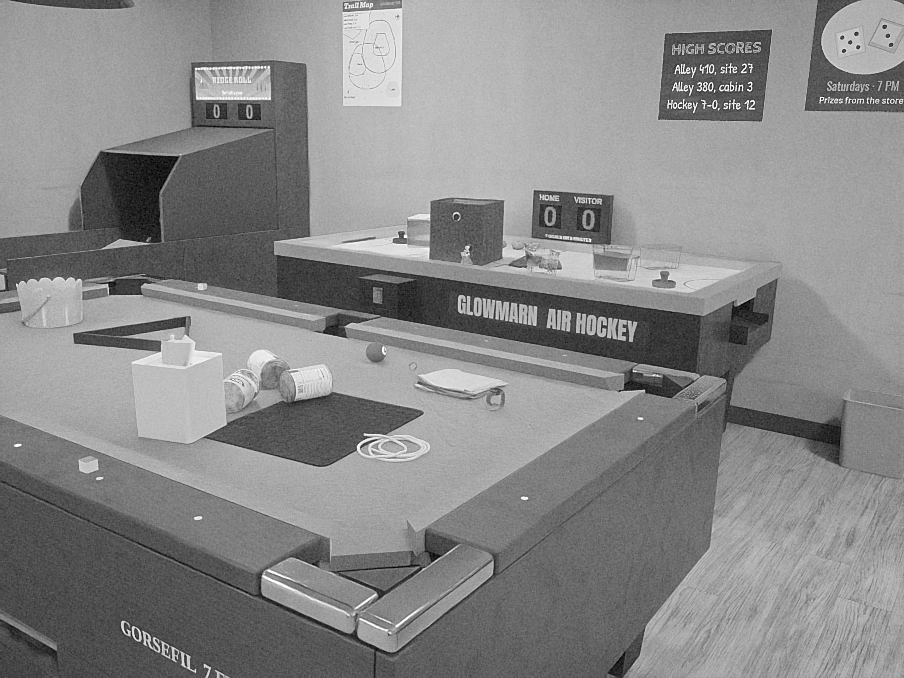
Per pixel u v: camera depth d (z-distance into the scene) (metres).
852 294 3.783
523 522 1.296
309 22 5.217
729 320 3.323
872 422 3.554
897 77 3.525
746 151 3.921
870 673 2.259
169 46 5.452
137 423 1.708
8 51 4.619
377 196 5.176
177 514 1.291
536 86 4.449
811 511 3.230
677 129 4.080
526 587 1.299
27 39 4.694
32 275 4.003
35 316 2.562
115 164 5.086
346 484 1.513
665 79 4.062
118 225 5.167
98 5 2.348
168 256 4.627
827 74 3.669
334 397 1.982
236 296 2.921
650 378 2.139
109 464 1.471
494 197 4.717
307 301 4.081
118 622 1.350
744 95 3.875
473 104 4.681
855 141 3.661
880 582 2.725
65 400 1.921
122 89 5.223
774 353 4.023
